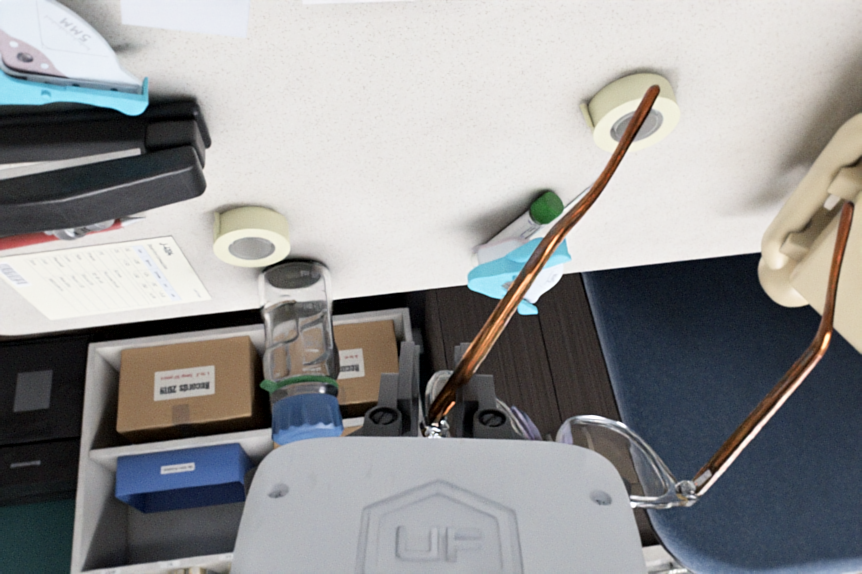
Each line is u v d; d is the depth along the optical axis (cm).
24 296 60.7
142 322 231.3
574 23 41.9
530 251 55.9
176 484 206.3
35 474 210.9
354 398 216.9
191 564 194.8
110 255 56.9
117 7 37.0
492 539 17.7
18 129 42.1
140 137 44.0
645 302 83.7
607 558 17.3
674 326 82.6
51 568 226.7
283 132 47.0
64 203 40.4
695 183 58.6
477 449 20.6
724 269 87.5
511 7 40.2
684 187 58.9
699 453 75.4
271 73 42.3
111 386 230.5
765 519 73.4
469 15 40.4
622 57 44.8
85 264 57.5
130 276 60.0
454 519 18.3
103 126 42.8
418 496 18.8
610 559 17.3
